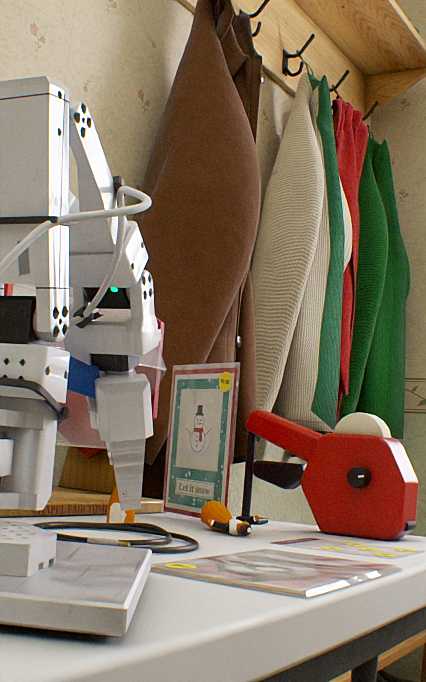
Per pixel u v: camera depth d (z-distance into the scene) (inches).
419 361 81.44
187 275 48.12
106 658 12.10
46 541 15.47
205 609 16.31
